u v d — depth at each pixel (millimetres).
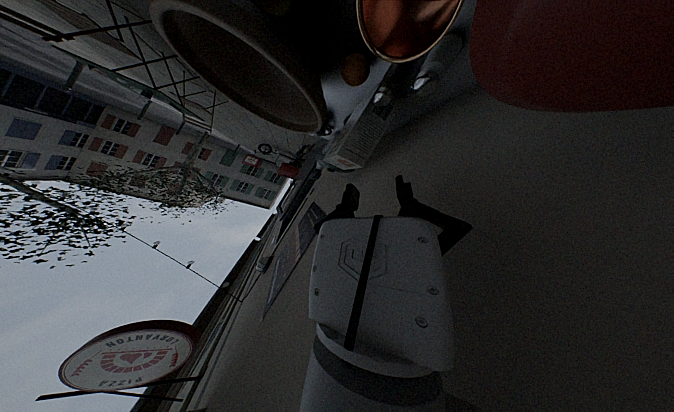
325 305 94
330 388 63
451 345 67
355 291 90
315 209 730
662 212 73
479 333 101
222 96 2311
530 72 64
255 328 552
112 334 785
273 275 766
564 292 83
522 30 54
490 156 156
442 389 67
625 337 66
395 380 68
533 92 71
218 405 459
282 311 417
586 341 72
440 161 211
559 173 109
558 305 83
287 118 413
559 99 70
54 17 1717
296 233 824
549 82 64
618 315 69
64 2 1397
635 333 65
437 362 63
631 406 59
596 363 68
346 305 88
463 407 63
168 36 211
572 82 61
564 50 53
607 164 93
